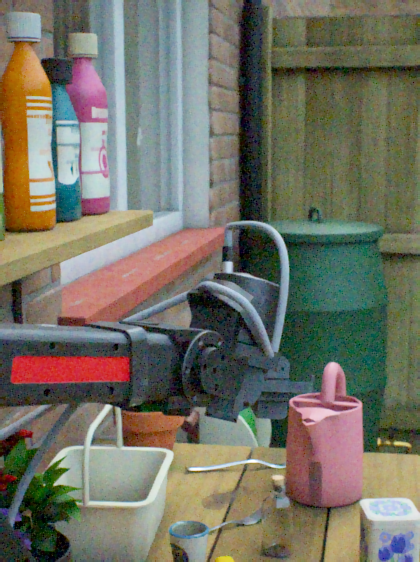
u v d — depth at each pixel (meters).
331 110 3.420
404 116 3.386
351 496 1.360
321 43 3.388
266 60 3.351
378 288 3.017
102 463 1.339
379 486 1.434
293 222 3.087
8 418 1.287
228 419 0.779
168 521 1.306
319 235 2.898
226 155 3.090
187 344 0.710
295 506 1.358
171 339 0.700
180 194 2.803
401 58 3.308
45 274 1.410
